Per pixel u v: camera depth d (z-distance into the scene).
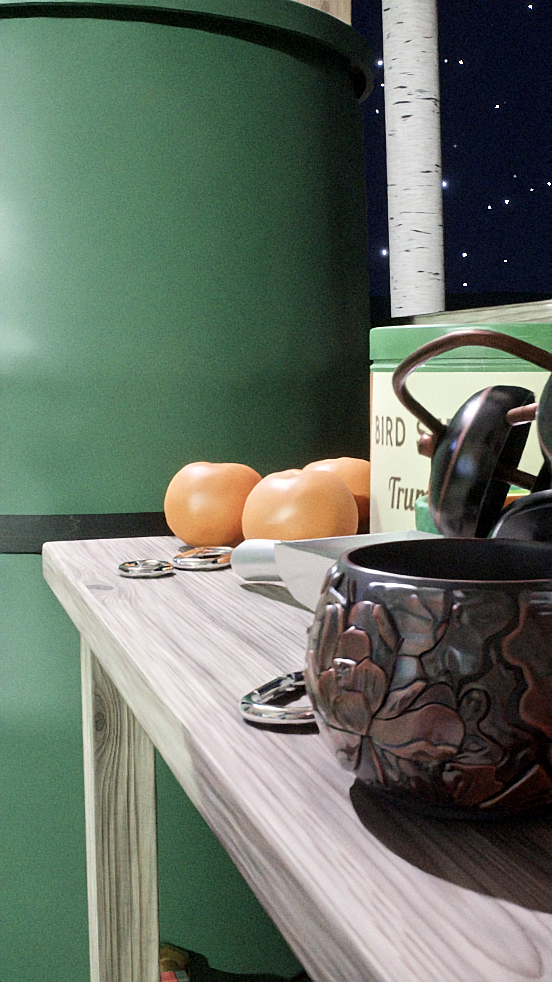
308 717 0.346
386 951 0.214
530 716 0.253
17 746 0.948
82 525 0.921
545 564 0.321
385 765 0.268
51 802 0.952
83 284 0.912
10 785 0.953
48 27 0.904
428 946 0.216
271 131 0.970
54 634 0.937
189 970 0.979
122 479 0.931
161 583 0.590
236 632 0.478
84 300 0.913
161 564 0.623
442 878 0.245
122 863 0.712
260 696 0.365
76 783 0.951
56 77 0.901
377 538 0.506
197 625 0.492
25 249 0.909
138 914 0.718
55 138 0.904
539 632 0.256
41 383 0.915
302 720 0.346
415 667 0.259
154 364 0.922
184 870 0.982
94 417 0.922
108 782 0.704
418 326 0.616
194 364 0.935
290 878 0.258
